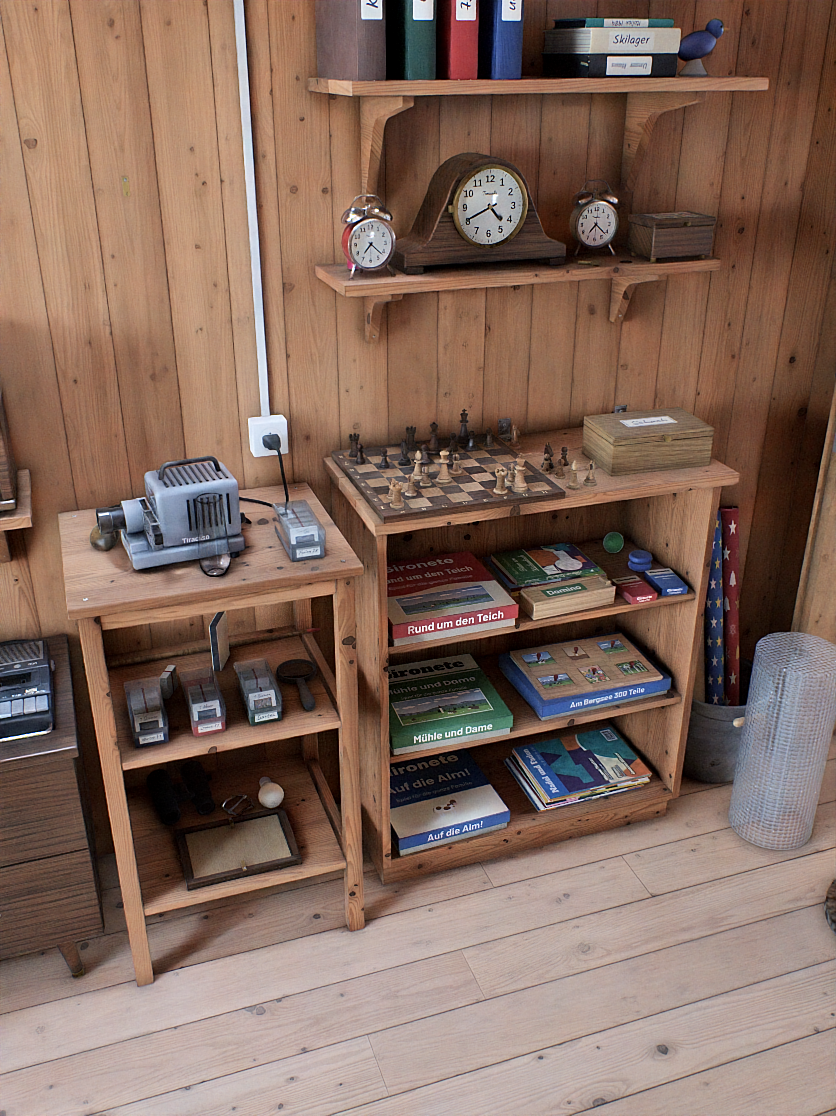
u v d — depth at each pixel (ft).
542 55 6.780
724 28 6.460
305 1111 6.249
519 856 8.230
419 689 7.839
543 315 7.555
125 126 6.154
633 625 8.642
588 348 7.788
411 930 7.537
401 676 8.003
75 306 6.481
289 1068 6.513
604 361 7.880
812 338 8.423
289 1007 6.931
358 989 7.063
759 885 7.941
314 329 7.039
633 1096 6.338
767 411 8.580
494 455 7.316
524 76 6.630
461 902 7.785
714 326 8.072
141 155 6.246
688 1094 6.350
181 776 7.942
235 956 7.323
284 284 6.847
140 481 7.079
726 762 8.926
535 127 6.962
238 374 6.995
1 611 7.142
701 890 7.894
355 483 6.888
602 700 7.869
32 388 6.600
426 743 7.425
